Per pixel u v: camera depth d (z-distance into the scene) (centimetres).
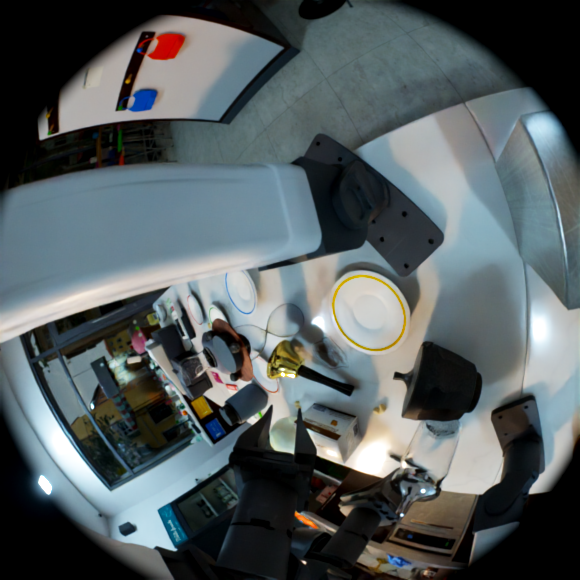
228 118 145.1
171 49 51.3
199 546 97.4
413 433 30.7
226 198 9.4
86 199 5.1
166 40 43.9
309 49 83.7
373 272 25.7
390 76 69.8
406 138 18.2
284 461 17.9
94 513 114.1
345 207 13.1
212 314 62.2
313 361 41.2
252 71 98.3
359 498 27.4
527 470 10.8
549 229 5.9
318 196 12.6
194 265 8.6
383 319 28.1
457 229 18.7
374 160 21.7
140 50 39.4
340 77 85.5
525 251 12.0
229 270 11.8
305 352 41.8
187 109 113.4
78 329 191.5
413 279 24.1
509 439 17.7
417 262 22.1
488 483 21.3
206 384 94.0
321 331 37.1
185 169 8.0
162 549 7.5
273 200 10.8
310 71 93.0
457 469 25.8
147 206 6.9
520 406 16.4
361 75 78.2
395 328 26.6
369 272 26.0
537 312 14.4
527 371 16.2
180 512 126.5
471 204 16.7
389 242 23.5
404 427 31.7
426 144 17.1
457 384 17.7
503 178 11.9
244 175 9.9
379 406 32.9
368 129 93.0
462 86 50.6
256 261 11.4
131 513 154.9
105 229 5.8
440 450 27.7
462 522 62.2
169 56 55.3
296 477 16.9
